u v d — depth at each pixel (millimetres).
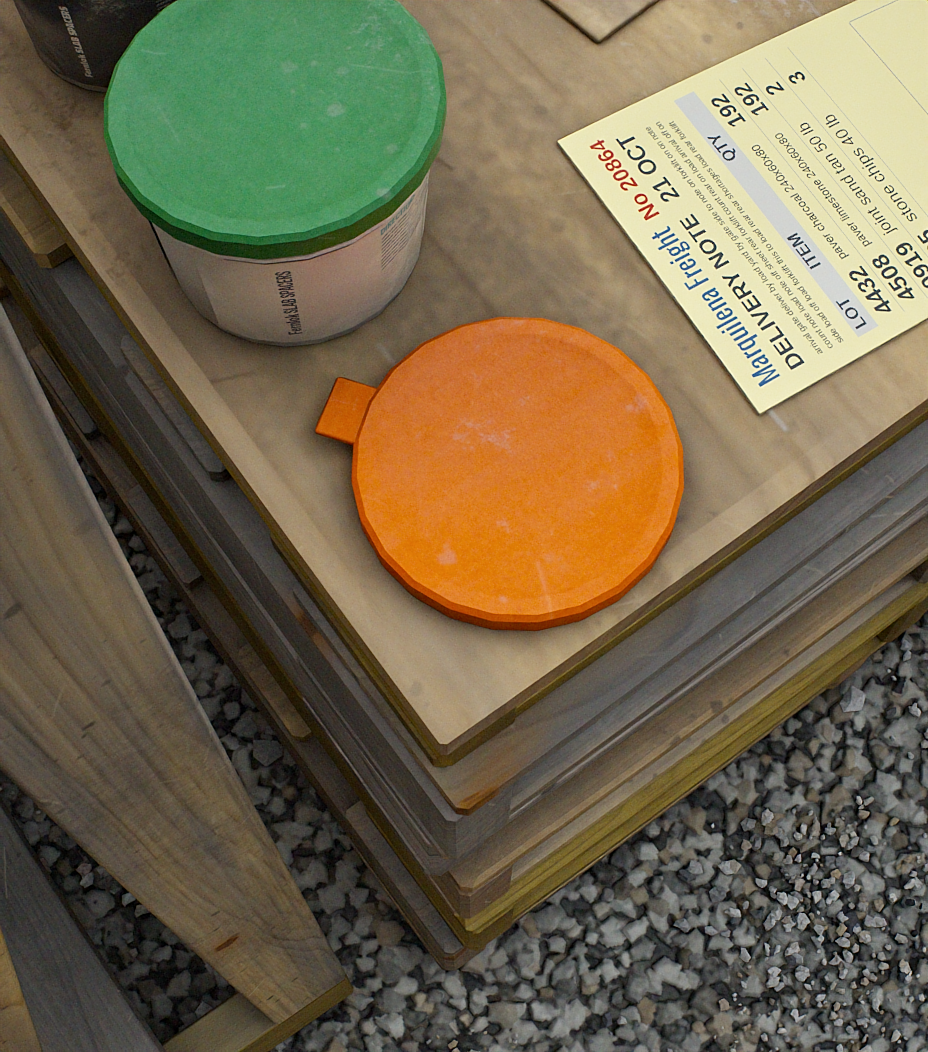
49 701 472
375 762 836
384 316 640
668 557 605
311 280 581
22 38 690
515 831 965
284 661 950
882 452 779
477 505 601
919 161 668
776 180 663
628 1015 1292
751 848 1341
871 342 636
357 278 595
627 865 1336
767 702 1124
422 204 603
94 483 1453
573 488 604
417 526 598
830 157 668
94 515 403
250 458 618
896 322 640
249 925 867
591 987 1300
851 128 673
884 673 1397
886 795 1358
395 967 1305
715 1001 1295
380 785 889
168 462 854
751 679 999
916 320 640
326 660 765
